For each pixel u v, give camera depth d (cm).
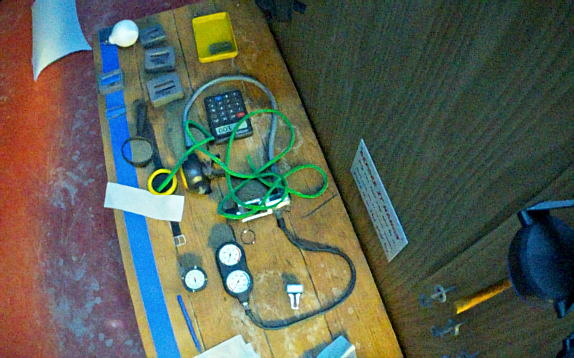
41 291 169.2
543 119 33.7
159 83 112.9
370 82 69.6
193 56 120.7
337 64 82.1
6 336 157.2
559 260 27.8
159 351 88.0
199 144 101.2
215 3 130.0
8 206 184.5
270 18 78.5
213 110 111.2
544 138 34.3
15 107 208.2
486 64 39.6
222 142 108.2
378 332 91.8
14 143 198.9
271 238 99.9
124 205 101.3
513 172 40.4
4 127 202.8
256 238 99.8
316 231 101.0
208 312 92.4
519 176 39.5
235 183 105.1
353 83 77.1
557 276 27.2
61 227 182.1
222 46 121.6
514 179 40.5
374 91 69.1
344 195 104.0
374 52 64.5
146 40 119.9
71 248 178.5
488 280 47.7
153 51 117.7
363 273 97.3
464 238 53.9
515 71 35.6
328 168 107.7
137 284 94.0
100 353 160.6
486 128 43.0
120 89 114.8
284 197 98.7
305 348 90.0
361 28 66.2
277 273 96.6
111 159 106.5
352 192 97.0
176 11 128.2
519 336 42.6
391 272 85.9
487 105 41.6
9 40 230.6
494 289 41.2
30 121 204.6
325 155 110.5
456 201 53.6
